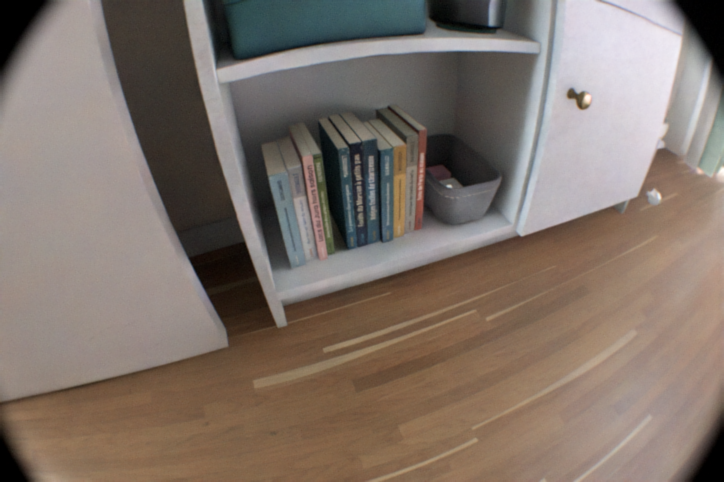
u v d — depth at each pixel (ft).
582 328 1.833
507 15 1.476
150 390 1.686
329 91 1.990
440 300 2.084
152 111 1.737
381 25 1.184
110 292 1.350
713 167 2.761
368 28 1.177
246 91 1.819
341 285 2.161
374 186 1.785
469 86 2.080
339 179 1.727
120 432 1.472
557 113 1.536
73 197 1.019
